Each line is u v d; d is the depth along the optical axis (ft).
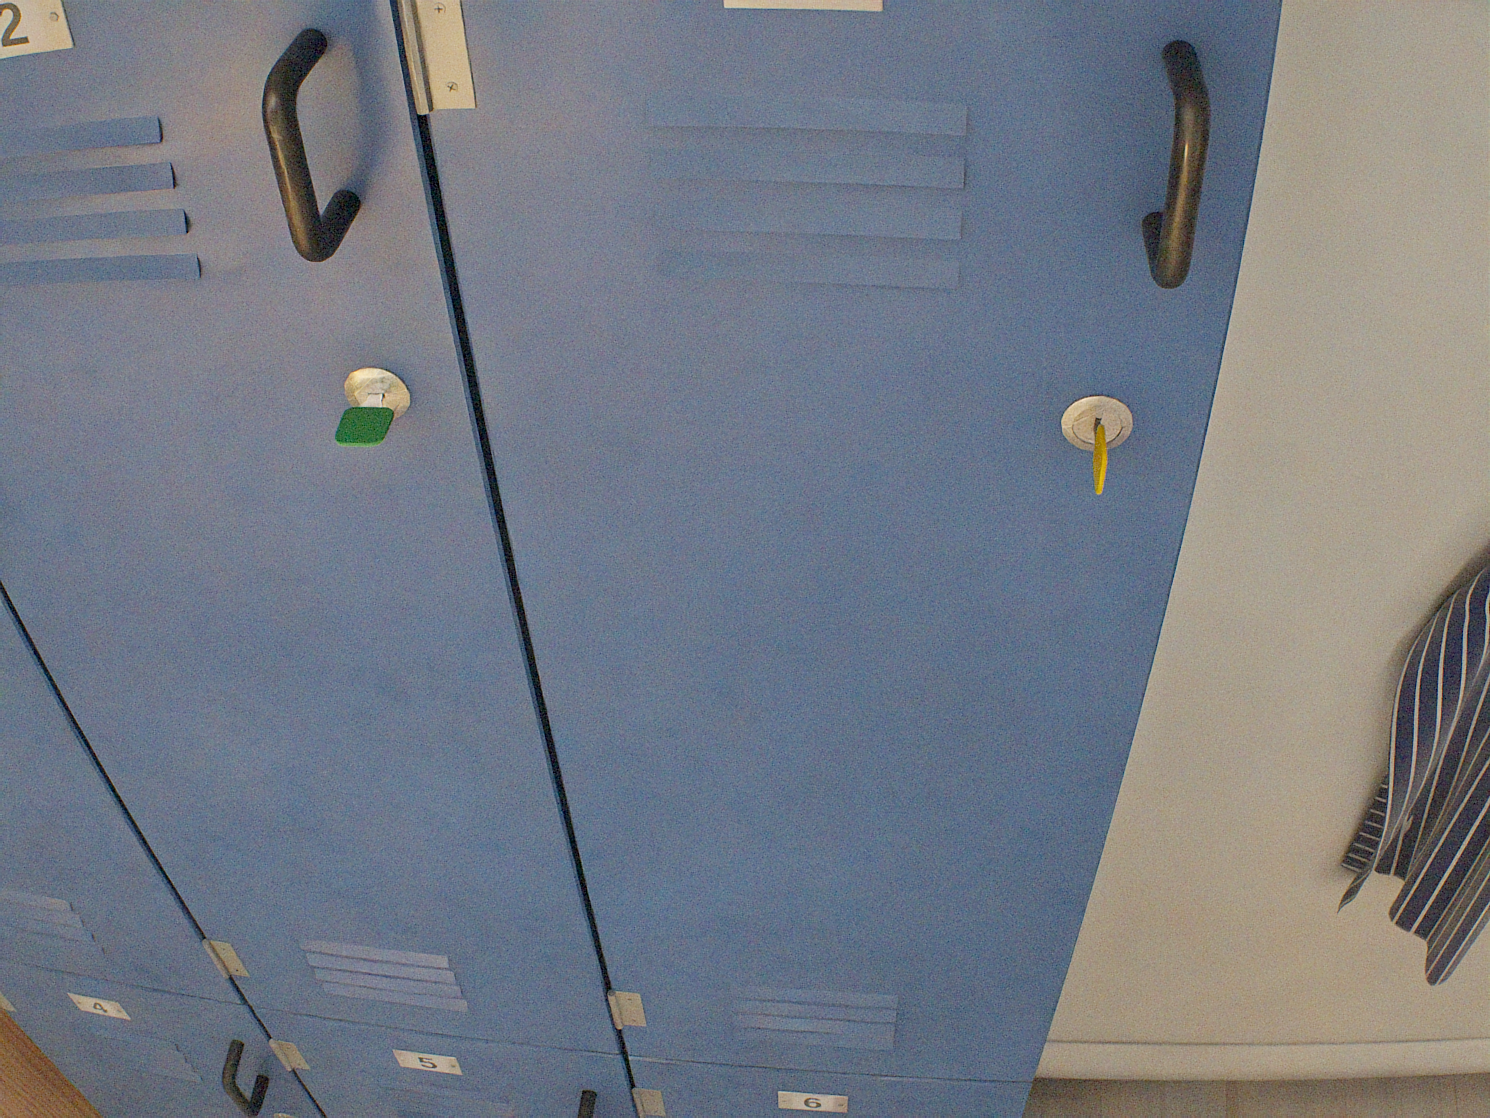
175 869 3.078
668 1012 3.254
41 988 3.746
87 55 1.629
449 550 2.219
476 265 1.828
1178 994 5.872
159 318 1.939
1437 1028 5.984
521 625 2.348
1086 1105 6.344
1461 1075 6.222
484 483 2.110
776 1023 3.223
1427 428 3.597
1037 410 1.897
